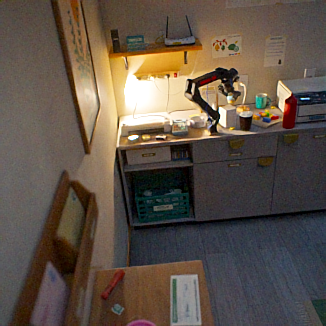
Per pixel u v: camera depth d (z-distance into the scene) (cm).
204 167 242.5
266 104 262.4
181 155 248.6
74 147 125.4
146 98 266.2
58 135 106.9
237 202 260.2
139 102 267.5
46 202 90.3
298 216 275.8
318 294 214.9
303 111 232.2
